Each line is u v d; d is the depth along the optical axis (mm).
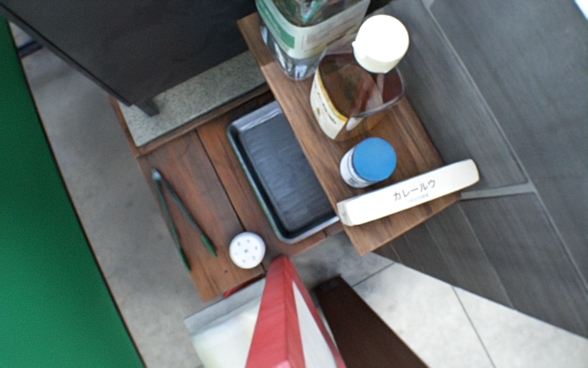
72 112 1769
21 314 582
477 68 386
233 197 891
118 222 1678
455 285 751
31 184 799
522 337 1617
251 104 934
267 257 867
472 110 429
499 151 414
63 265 769
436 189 463
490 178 456
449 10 384
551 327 1627
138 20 542
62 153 1730
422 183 464
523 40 309
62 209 878
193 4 575
